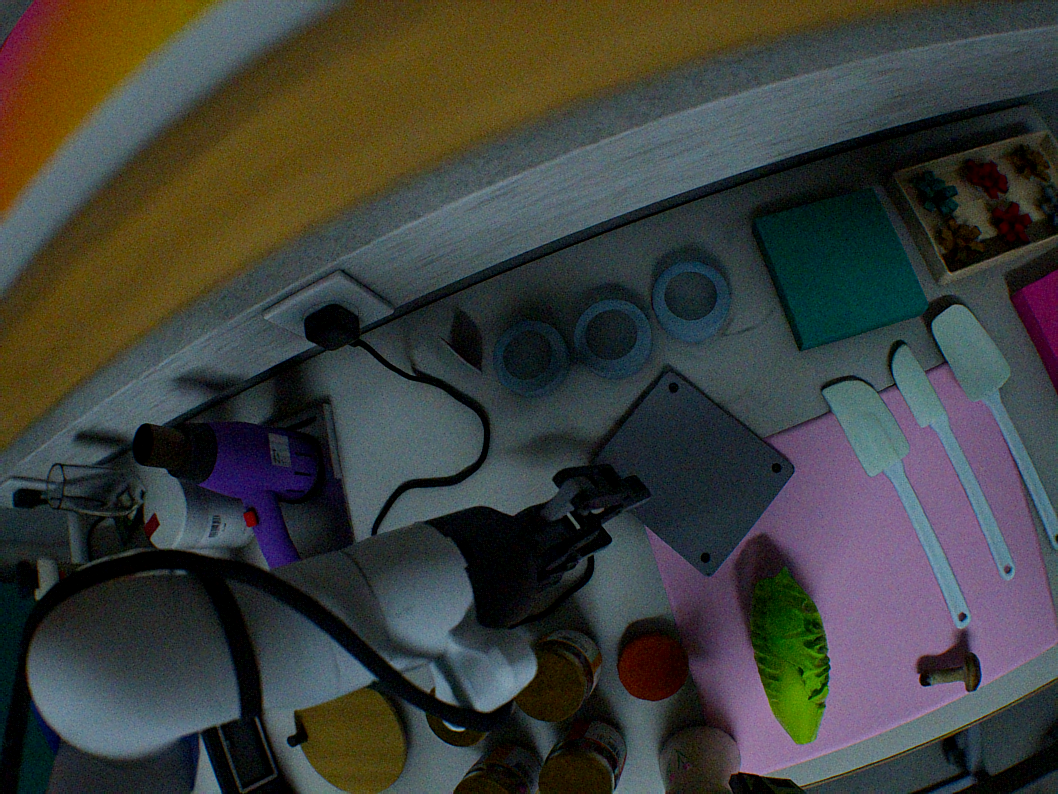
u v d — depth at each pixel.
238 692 0.170
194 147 0.055
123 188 0.060
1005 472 0.368
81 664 0.133
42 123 0.062
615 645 0.456
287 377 0.632
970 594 0.360
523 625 0.485
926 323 0.416
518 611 0.280
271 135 0.053
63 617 0.142
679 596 0.447
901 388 0.408
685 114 0.319
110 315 0.072
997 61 0.277
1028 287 0.364
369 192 0.068
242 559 0.606
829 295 0.430
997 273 0.396
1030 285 0.363
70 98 0.059
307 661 0.199
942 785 0.793
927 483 0.393
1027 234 0.385
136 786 0.158
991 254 0.397
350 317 0.433
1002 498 0.365
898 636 0.376
